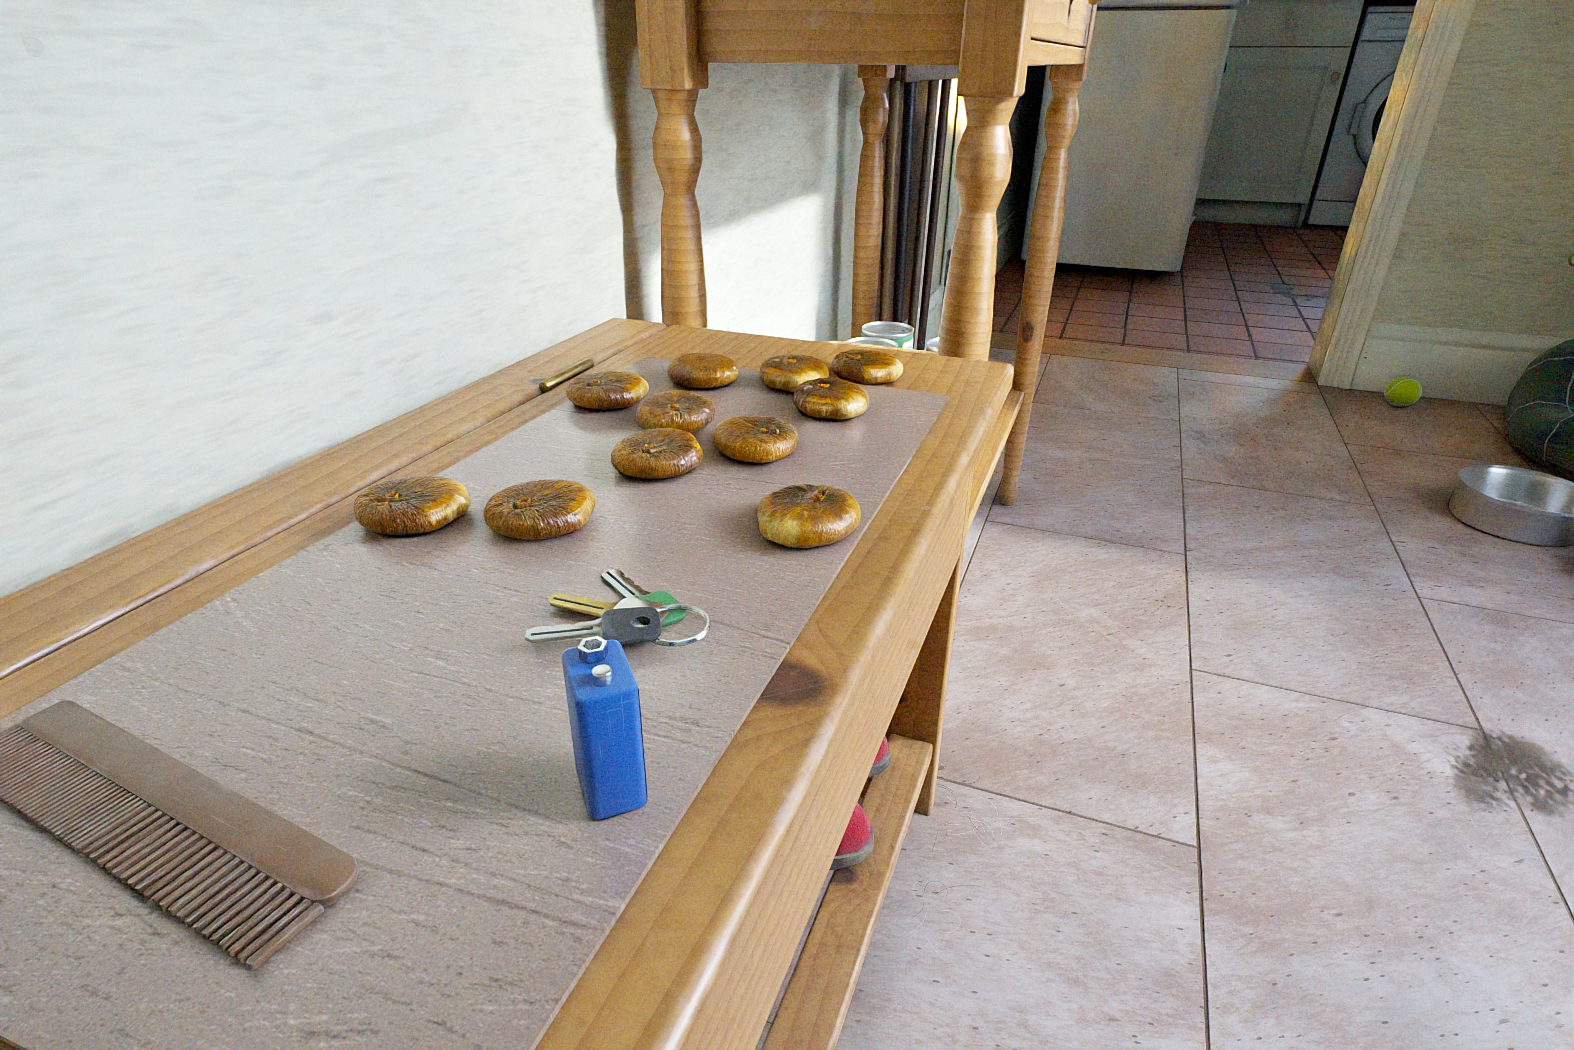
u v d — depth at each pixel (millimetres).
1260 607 1200
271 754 284
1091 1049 662
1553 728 988
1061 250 3012
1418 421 1831
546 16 659
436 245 594
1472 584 1260
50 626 351
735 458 487
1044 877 800
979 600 1208
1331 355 1999
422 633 344
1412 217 1849
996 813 867
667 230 786
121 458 426
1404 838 846
